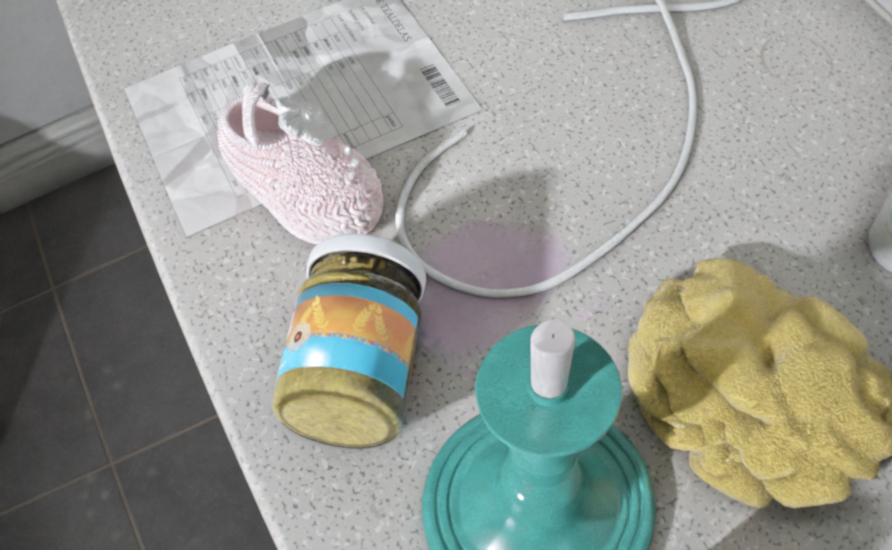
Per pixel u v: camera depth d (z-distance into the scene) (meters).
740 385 0.432
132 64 0.610
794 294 0.494
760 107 0.564
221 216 0.539
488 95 0.578
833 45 0.590
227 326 0.501
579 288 0.503
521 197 0.536
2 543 1.312
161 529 1.319
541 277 0.507
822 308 0.460
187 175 0.556
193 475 1.362
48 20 1.428
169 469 1.369
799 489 0.417
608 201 0.532
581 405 0.336
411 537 0.436
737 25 0.602
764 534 0.426
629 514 0.427
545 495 0.396
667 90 0.574
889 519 0.425
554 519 0.402
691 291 0.472
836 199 0.525
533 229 0.524
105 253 1.582
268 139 0.561
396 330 0.440
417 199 0.539
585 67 0.587
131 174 0.560
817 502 0.415
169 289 0.516
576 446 0.328
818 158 0.541
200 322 0.503
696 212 0.525
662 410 0.443
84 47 0.622
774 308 0.469
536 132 0.561
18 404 1.435
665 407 0.444
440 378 0.479
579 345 0.349
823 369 0.431
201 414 1.415
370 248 0.454
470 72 0.589
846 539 0.422
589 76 0.583
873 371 0.451
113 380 1.452
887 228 0.483
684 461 0.448
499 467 0.422
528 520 0.403
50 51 1.471
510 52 0.597
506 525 0.413
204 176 0.555
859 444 0.420
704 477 0.437
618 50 0.594
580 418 0.333
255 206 0.542
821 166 0.538
